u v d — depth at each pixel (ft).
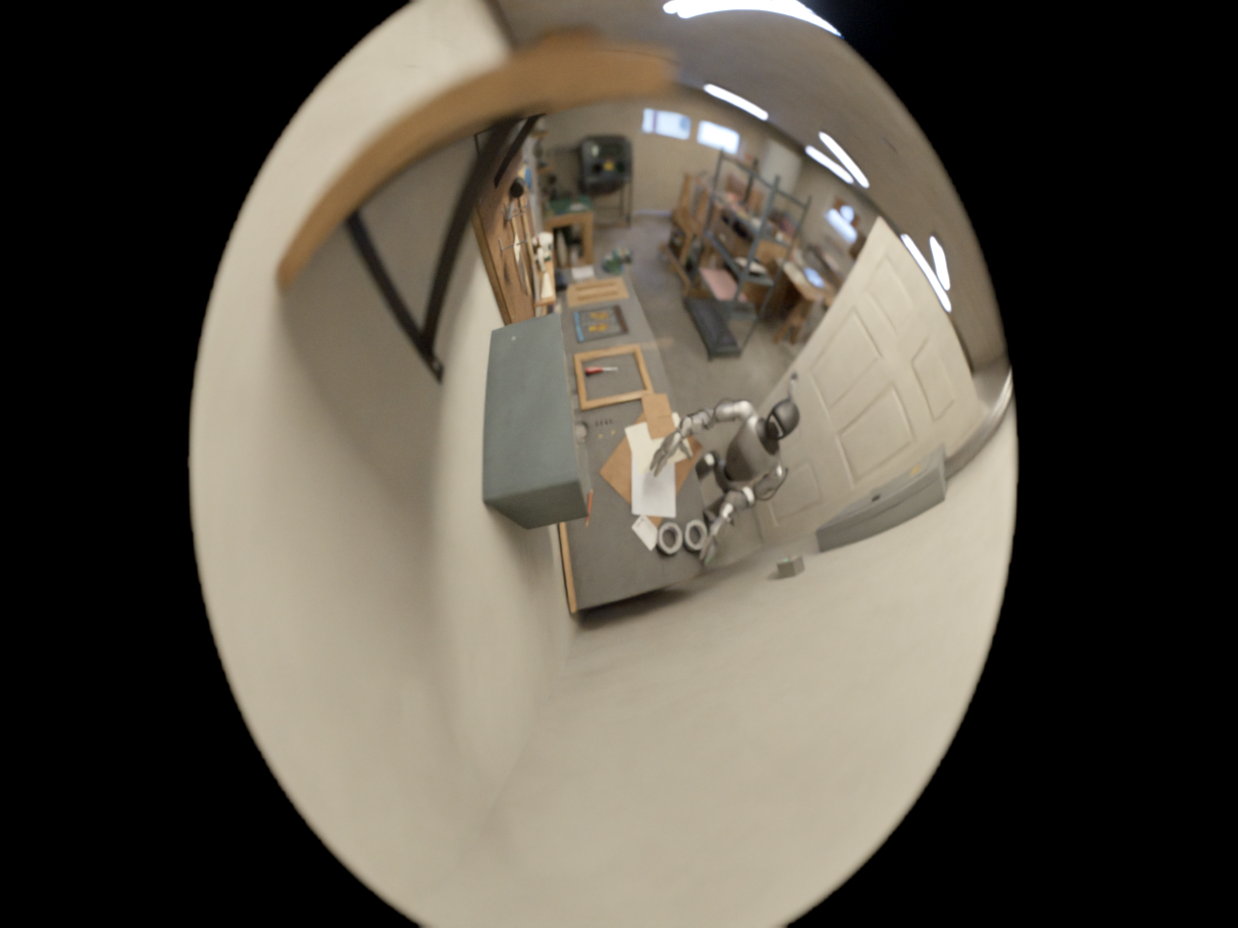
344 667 0.179
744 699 0.738
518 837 0.258
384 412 0.457
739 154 8.513
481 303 1.253
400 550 0.461
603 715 1.013
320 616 0.165
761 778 0.305
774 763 0.328
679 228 8.313
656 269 10.034
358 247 0.265
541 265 3.081
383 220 0.337
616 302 4.835
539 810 0.388
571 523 3.290
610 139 7.545
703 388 7.592
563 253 8.528
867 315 1.846
